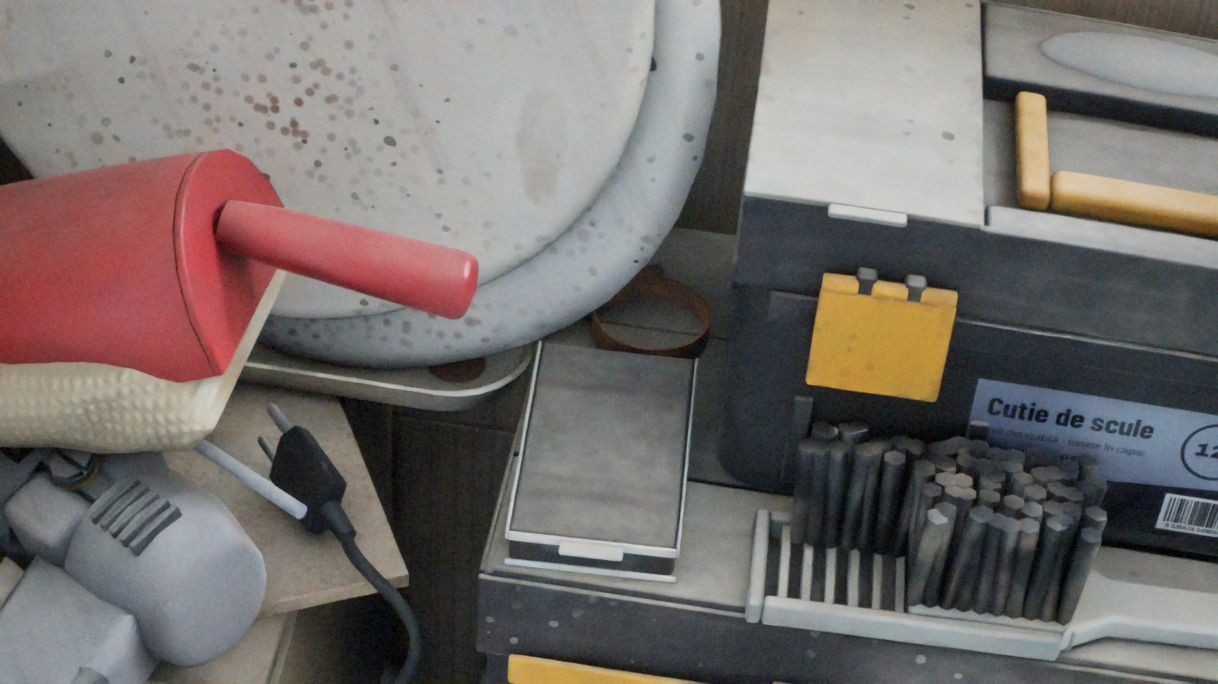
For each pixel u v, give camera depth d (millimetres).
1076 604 812
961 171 777
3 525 836
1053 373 805
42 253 780
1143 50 843
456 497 1205
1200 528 850
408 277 773
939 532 792
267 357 974
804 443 813
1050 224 764
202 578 797
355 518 914
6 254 787
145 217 766
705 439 897
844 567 852
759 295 804
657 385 890
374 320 941
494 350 942
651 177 867
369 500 921
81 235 776
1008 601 817
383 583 877
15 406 794
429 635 1294
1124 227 766
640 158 863
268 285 815
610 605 846
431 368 972
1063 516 793
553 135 846
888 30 839
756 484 872
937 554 804
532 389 885
